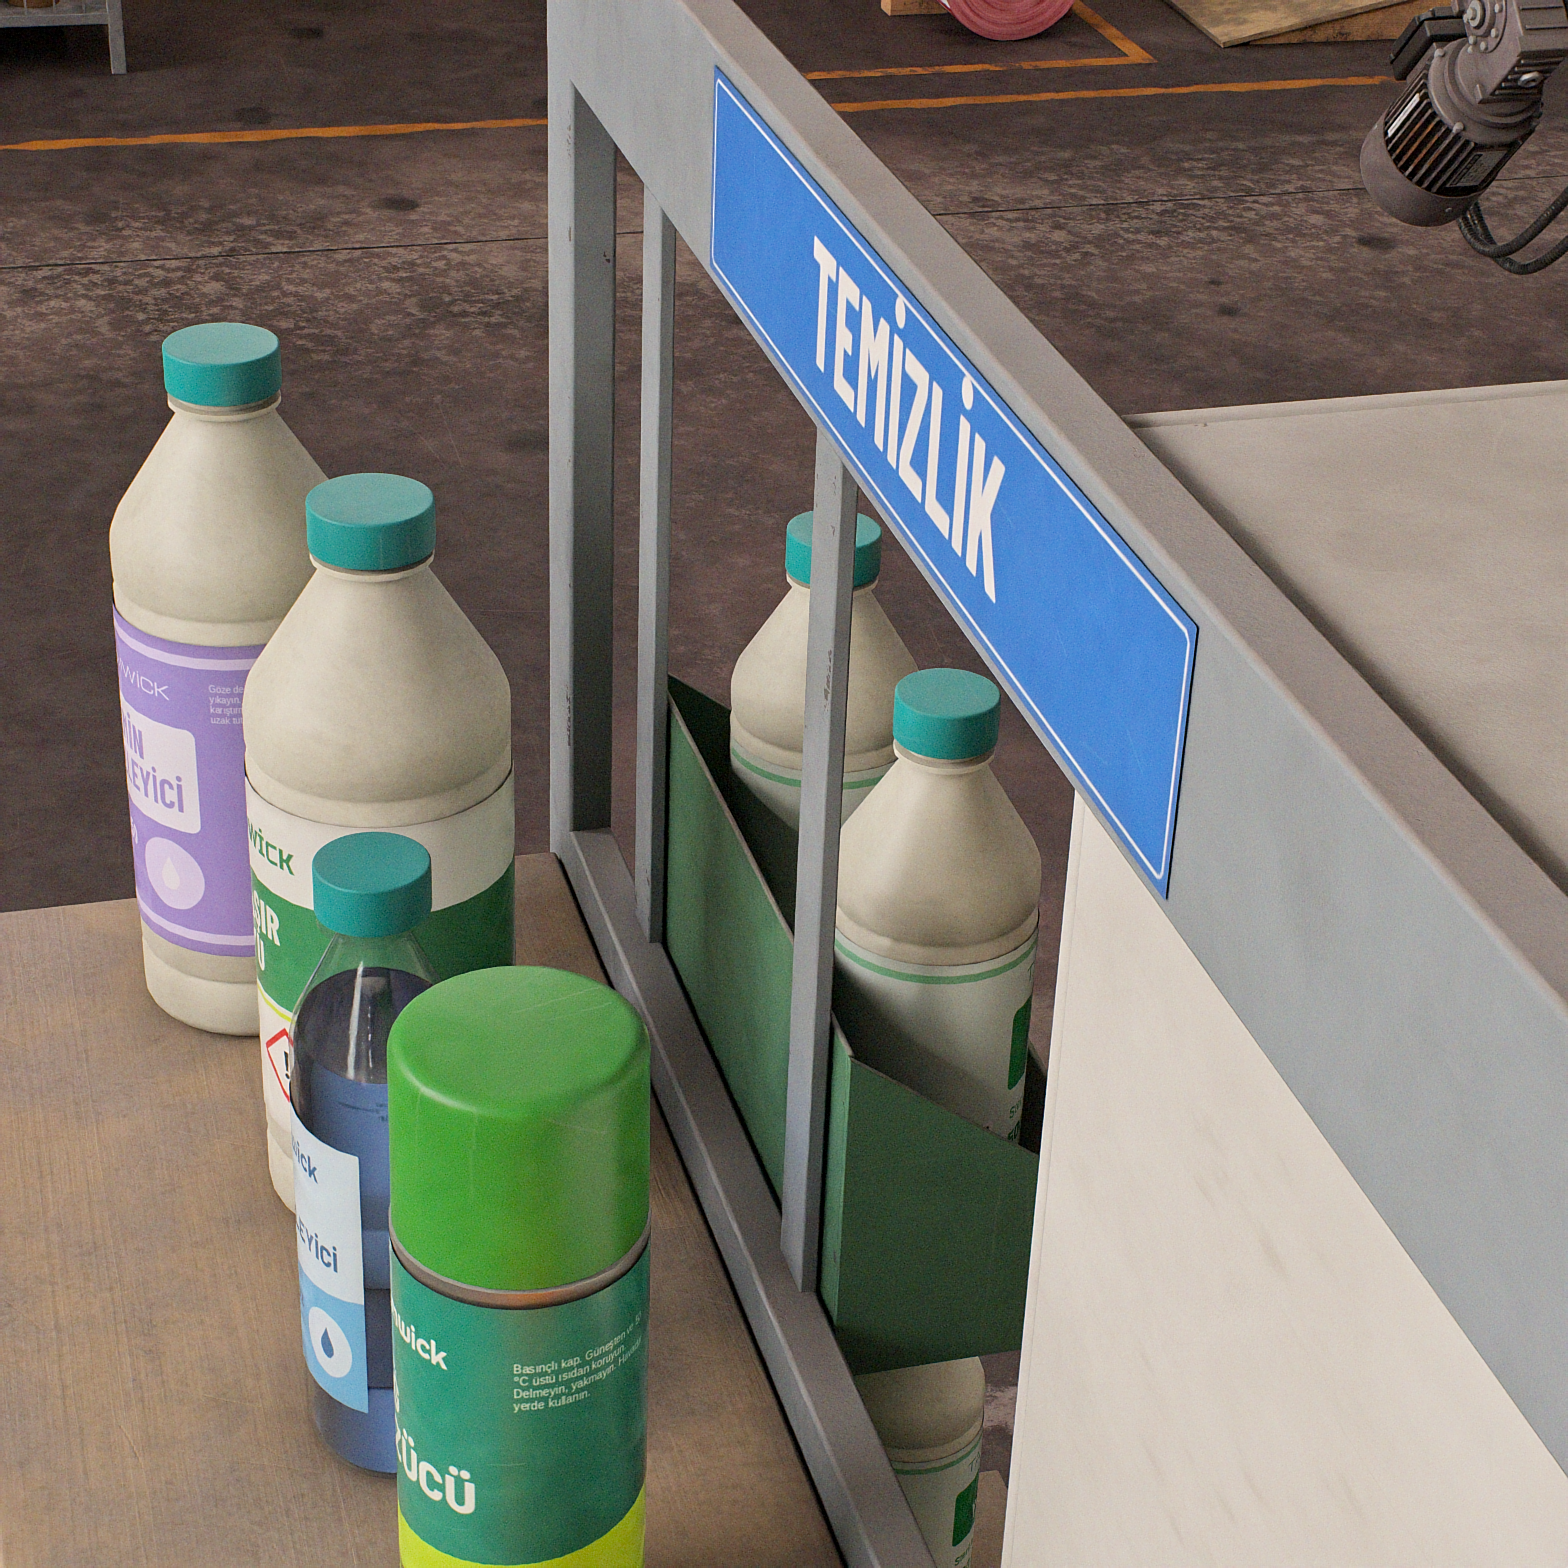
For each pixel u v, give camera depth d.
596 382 1.119
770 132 0.812
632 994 1.120
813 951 0.906
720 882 1.048
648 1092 0.754
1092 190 5.083
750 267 0.846
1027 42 5.831
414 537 0.912
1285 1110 0.598
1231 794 0.556
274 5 5.861
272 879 0.953
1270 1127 0.606
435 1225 0.746
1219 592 0.563
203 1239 1.012
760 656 1.056
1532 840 0.498
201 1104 1.077
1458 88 3.168
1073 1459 0.747
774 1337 0.955
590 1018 0.755
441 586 0.939
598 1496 0.792
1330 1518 0.598
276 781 0.936
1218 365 4.419
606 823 1.214
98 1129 1.062
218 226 4.776
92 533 3.791
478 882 0.957
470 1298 0.750
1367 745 0.514
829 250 0.769
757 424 4.169
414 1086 0.732
